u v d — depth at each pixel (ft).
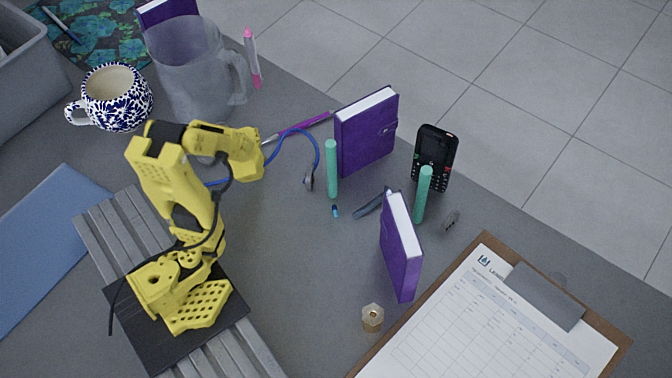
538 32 7.396
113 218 2.554
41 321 2.444
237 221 2.697
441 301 2.443
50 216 2.720
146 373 2.315
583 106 6.698
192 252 2.170
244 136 2.212
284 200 2.755
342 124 2.463
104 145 2.962
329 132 2.978
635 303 2.435
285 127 3.002
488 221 2.669
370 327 2.324
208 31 3.419
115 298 2.158
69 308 2.475
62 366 2.337
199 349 2.222
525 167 6.239
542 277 2.490
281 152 2.913
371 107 2.495
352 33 7.453
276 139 2.937
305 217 2.701
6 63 2.719
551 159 6.290
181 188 1.799
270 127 3.004
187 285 2.169
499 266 2.527
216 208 1.988
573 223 5.846
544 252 2.576
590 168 6.214
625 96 6.770
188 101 3.116
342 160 2.683
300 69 7.116
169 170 1.702
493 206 2.713
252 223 2.689
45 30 2.828
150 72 3.243
